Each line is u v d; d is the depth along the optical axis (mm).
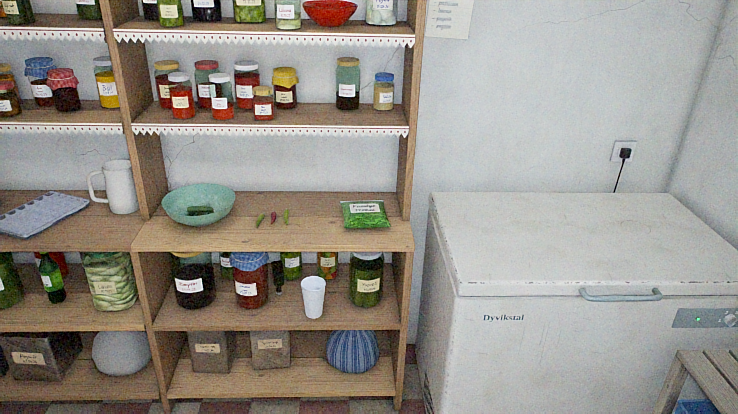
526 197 2028
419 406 2197
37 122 1692
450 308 1655
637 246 1738
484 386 1747
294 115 1813
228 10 1791
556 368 1722
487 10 1824
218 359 2128
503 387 1753
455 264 1623
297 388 2108
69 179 2057
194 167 2054
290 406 2179
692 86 1980
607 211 1945
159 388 2065
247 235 1811
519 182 2141
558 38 1878
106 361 2100
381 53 1878
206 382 2123
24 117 1727
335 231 1850
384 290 2122
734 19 1804
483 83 1944
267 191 2105
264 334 2103
